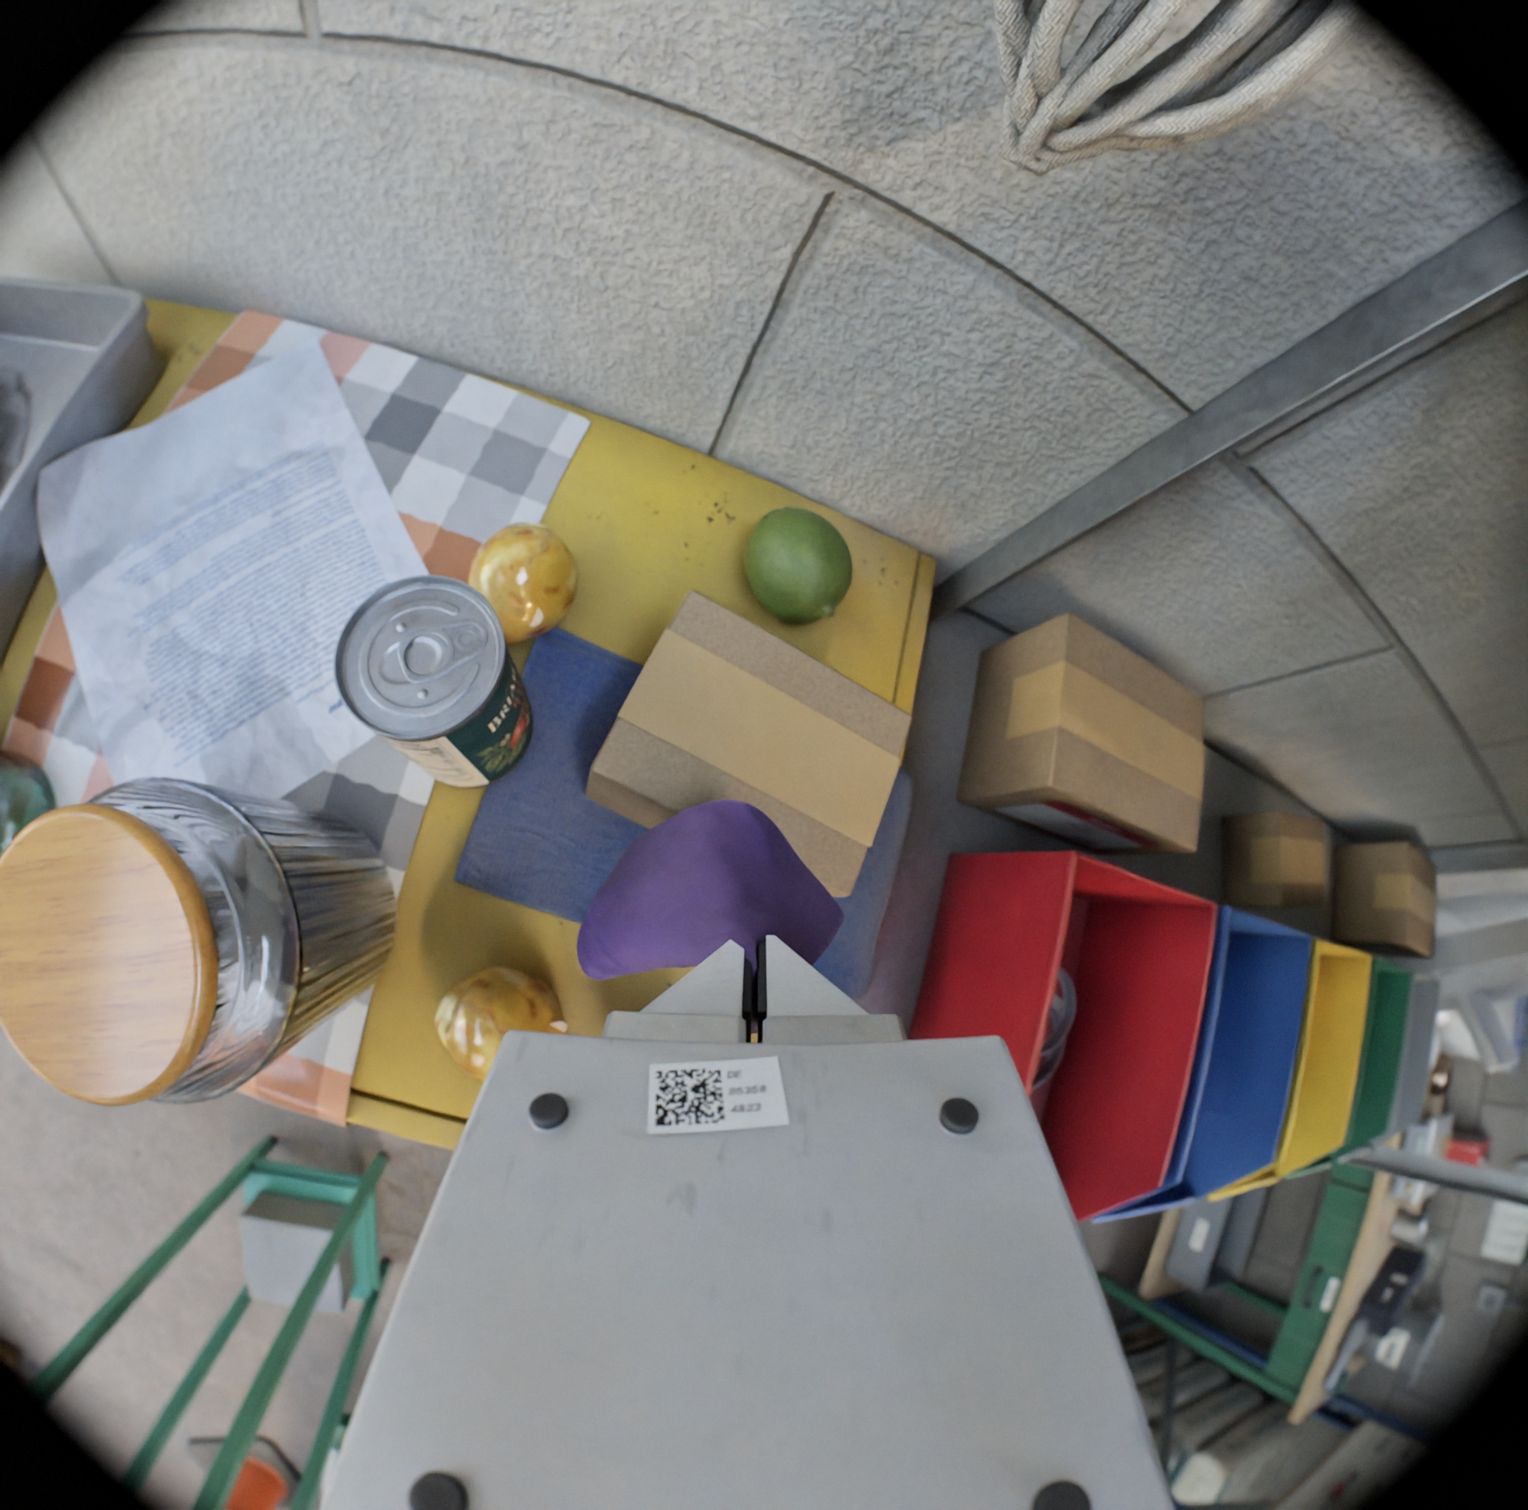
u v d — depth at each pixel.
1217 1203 1.418
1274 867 0.486
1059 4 0.068
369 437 0.301
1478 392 0.143
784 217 0.207
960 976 0.370
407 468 0.307
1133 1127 0.344
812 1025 0.112
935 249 0.205
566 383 0.335
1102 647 0.382
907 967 0.407
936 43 0.123
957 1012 0.359
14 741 0.207
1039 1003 0.297
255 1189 0.829
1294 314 0.166
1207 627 0.393
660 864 0.195
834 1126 0.079
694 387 0.321
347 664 0.197
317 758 0.271
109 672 0.234
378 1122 0.254
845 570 0.324
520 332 0.297
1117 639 0.452
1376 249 0.122
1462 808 0.486
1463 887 0.736
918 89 0.141
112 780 0.229
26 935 0.098
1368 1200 0.943
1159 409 0.242
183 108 0.135
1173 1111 0.322
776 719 0.272
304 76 0.137
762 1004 0.124
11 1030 0.091
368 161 0.187
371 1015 0.262
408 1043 0.266
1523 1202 0.325
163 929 0.114
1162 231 0.161
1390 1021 0.498
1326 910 0.628
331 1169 1.004
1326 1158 0.501
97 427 0.222
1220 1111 0.418
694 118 0.168
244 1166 0.826
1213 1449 0.873
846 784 0.276
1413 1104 0.512
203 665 0.254
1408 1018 0.488
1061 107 0.095
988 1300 0.054
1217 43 0.062
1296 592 0.319
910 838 0.422
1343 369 0.153
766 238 0.219
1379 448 0.199
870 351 0.268
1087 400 0.255
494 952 0.288
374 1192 0.934
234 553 0.265
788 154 0.178
